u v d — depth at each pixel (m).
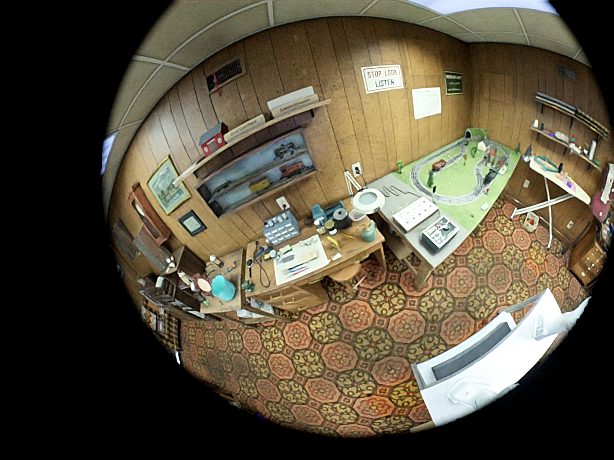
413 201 1.046
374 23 0.700
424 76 1.092
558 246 0.545
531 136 0.928
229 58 0.449
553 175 0.622
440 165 1.231
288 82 0.718
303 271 0.784
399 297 1.096
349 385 0.375
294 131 0.767
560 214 0.626
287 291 0.767
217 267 0.805
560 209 0.630
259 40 0.486
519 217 1.239
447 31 0.854
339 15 0.585
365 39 0.755
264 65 0.593
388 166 1.375
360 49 0.785
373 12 0.597
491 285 0.833
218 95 0.527
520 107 0.926
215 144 0.531
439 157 1.452
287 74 0.689
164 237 0.429
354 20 0.644
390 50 0.863
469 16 0.431
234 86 0.561
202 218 0.740
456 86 1.314
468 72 1.305
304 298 0.905
